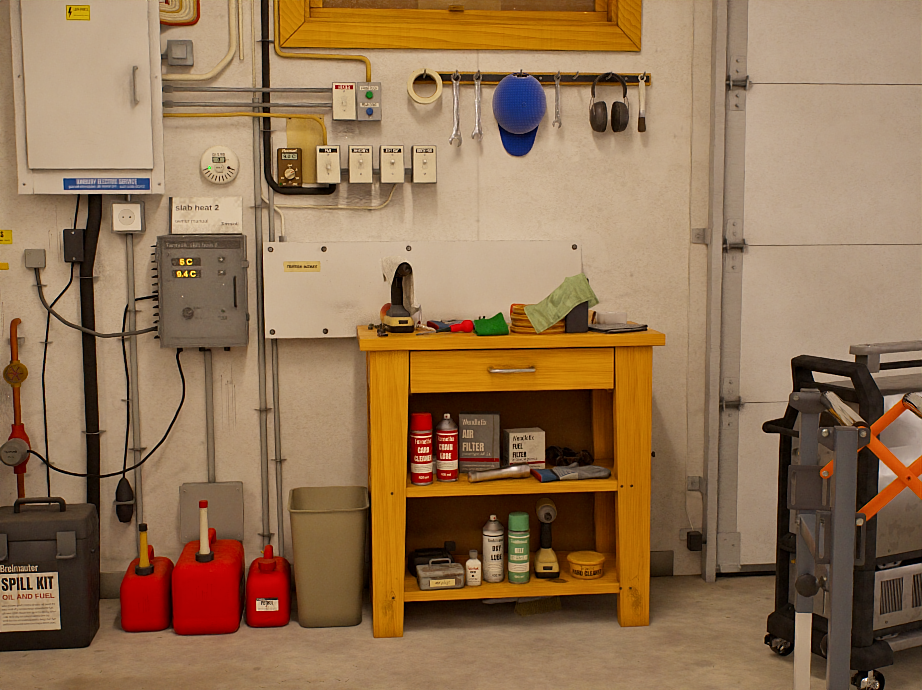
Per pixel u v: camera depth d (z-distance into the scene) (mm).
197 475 3914
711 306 3953
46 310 3800
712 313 3956
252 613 3626
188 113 3739
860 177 3999
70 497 3875
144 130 3657
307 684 3210
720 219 3923
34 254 3747
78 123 3633
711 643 3497
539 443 3706
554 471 3644
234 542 3787
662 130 3960
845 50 3944
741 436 4057
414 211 3897
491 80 3855
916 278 4062
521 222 3942
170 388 3872
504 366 3501
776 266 4001
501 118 3827
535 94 3788
